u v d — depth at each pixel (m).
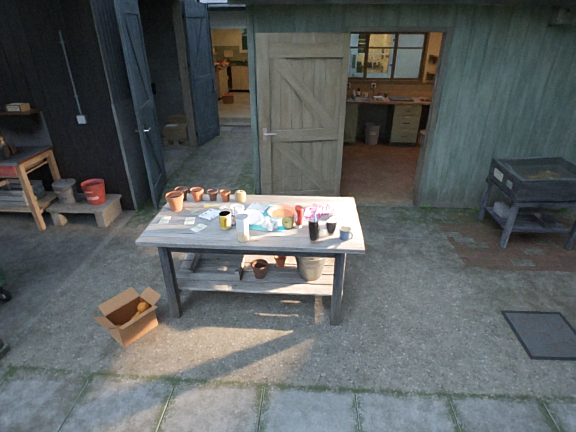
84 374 2.430
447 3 3.314
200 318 2.907
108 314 2.668
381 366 2.486
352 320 2.878
